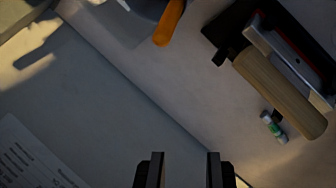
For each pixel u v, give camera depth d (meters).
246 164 0.564
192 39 0.495
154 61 0.546
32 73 0.525
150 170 0.191
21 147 0.457
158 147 0.556
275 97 0.355
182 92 0.550
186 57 0.515
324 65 0.413
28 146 0.463
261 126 0.512
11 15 0.491
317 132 0.353
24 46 0.543
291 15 0.410
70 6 0.573
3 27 0.475
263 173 0.557
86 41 0.602
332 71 0.410
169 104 0.576
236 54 0.428
